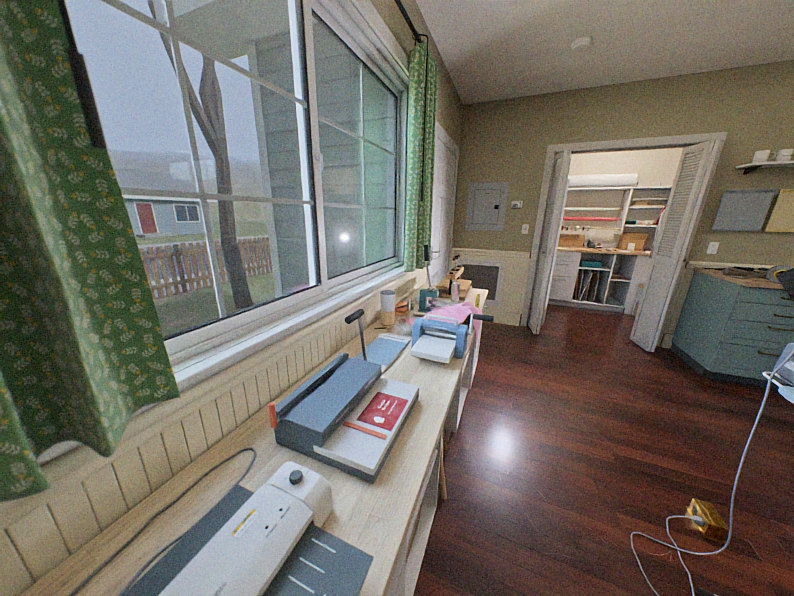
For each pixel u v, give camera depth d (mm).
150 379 530
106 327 470
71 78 391
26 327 400
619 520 1275
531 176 3070
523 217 3206
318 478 558
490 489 1413
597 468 1537
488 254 3451
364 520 560
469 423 1860
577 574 1080
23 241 357
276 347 895
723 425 1867
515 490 1409
